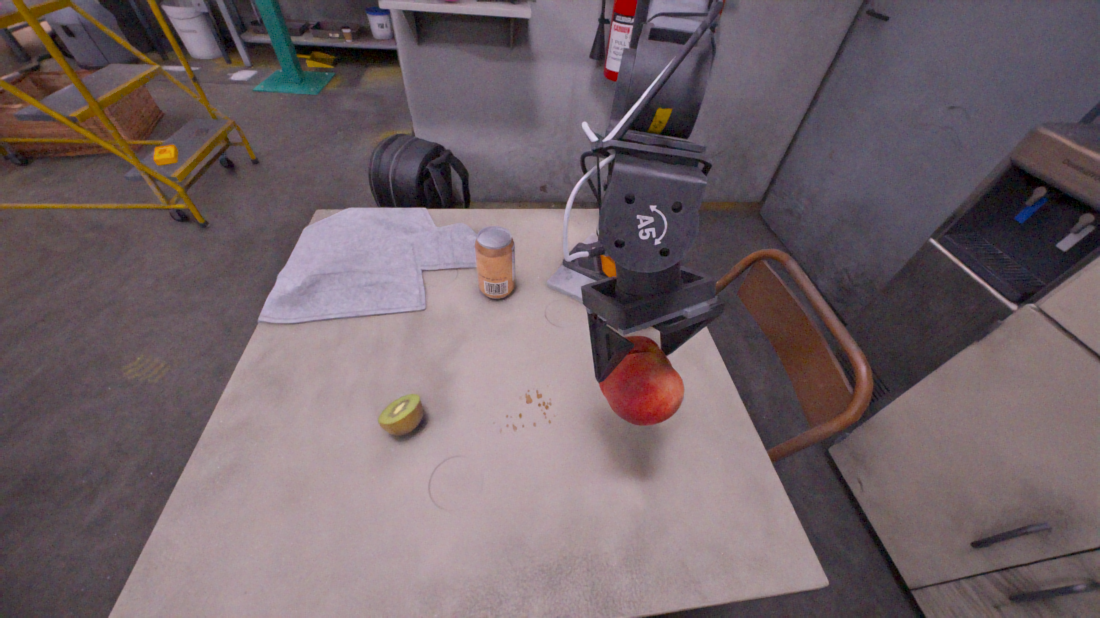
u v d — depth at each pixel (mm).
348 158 2410
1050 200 978
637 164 238
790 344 795
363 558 434
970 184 1291
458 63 1703
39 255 1672
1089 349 718
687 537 475
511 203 2224
